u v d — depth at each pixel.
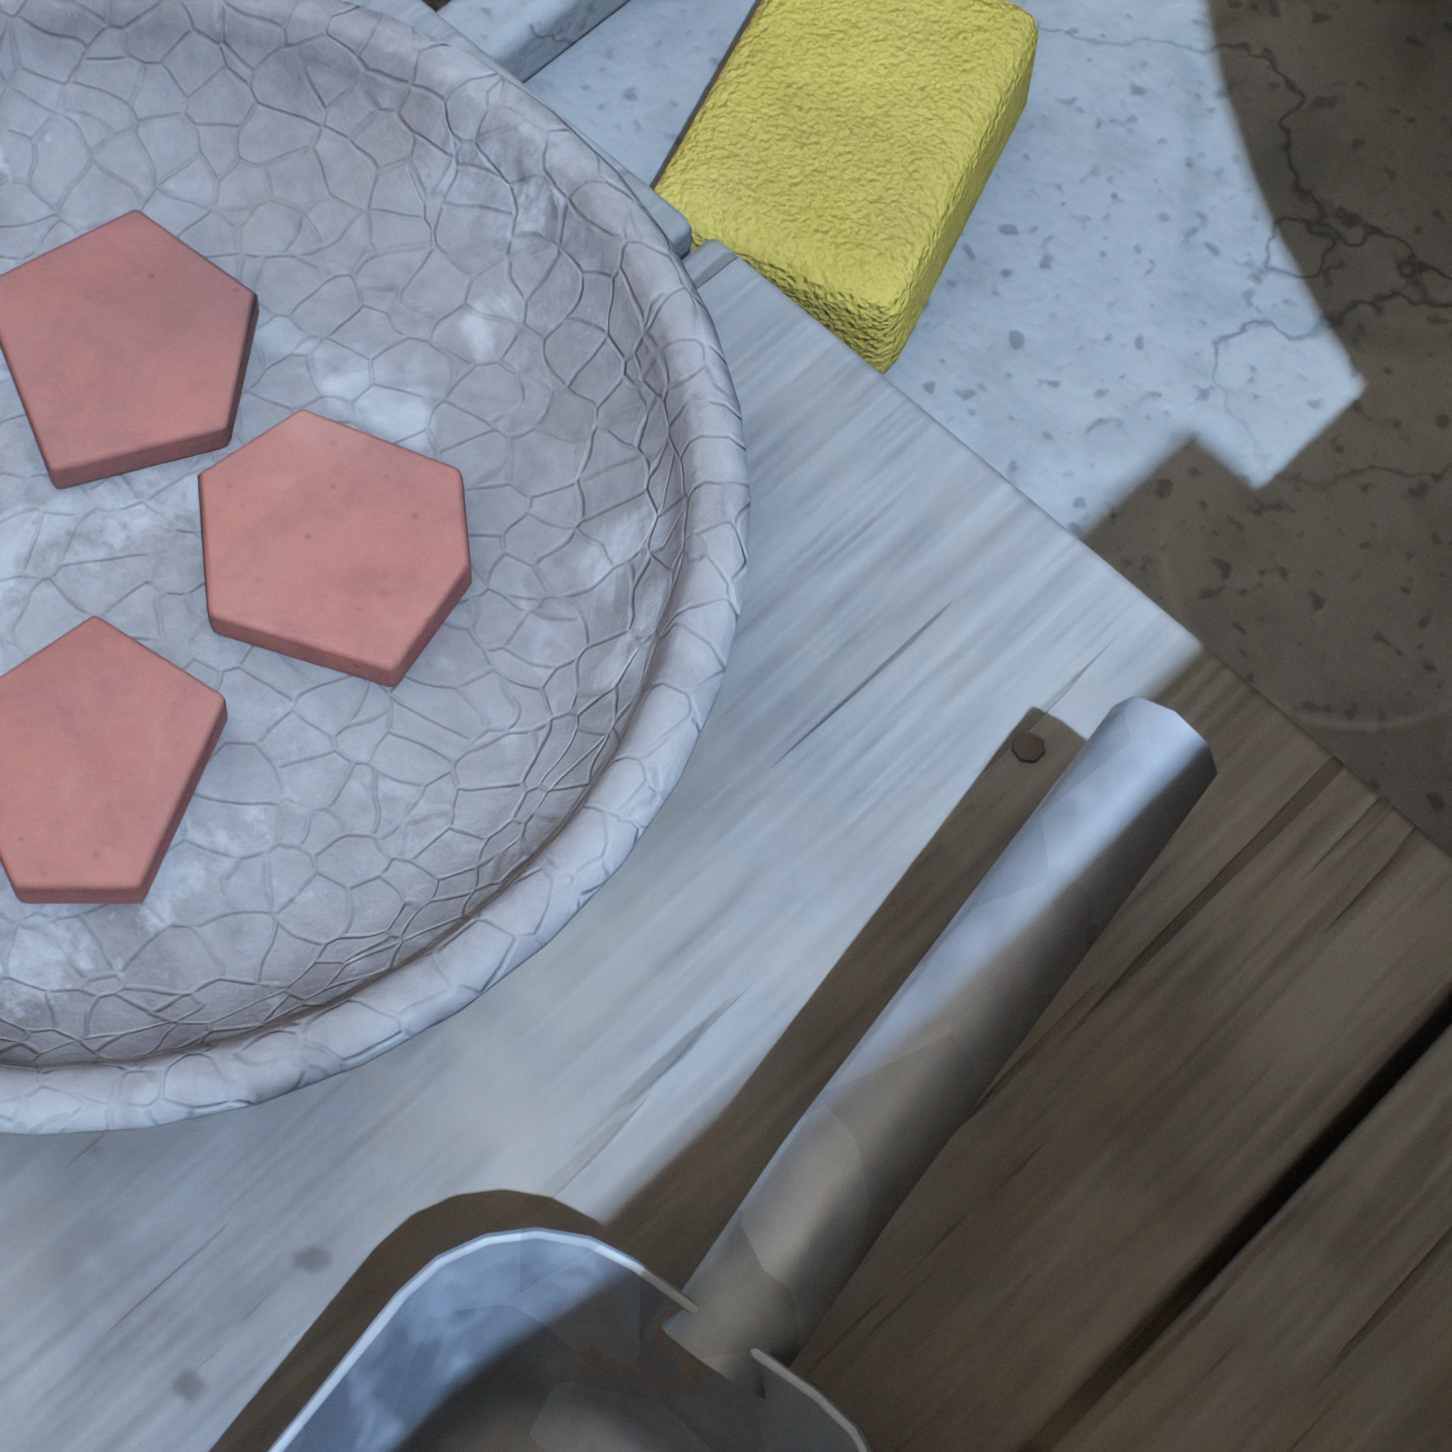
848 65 0.763
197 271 0.542
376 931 0.498
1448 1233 0.493
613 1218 0.490
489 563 0.529
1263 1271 0.489
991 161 0.779
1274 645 0.741
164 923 0.500
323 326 0.547
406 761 0.513
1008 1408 0.479
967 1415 0.479
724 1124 0.497
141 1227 0.486
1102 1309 0.486
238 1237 0.486
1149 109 0.804
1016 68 0.768
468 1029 0.502
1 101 0.554
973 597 0.537
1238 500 0.757
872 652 0.532
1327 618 0.745
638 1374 0.462
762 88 0.759
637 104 0.799
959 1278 0.488
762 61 0.763
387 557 0.520
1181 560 0.750
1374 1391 0.482
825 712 0.527
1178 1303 0.503
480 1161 0.493
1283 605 0.746
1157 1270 0.489
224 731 0.514
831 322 0.749
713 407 0.515
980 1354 0.483
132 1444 0.472
